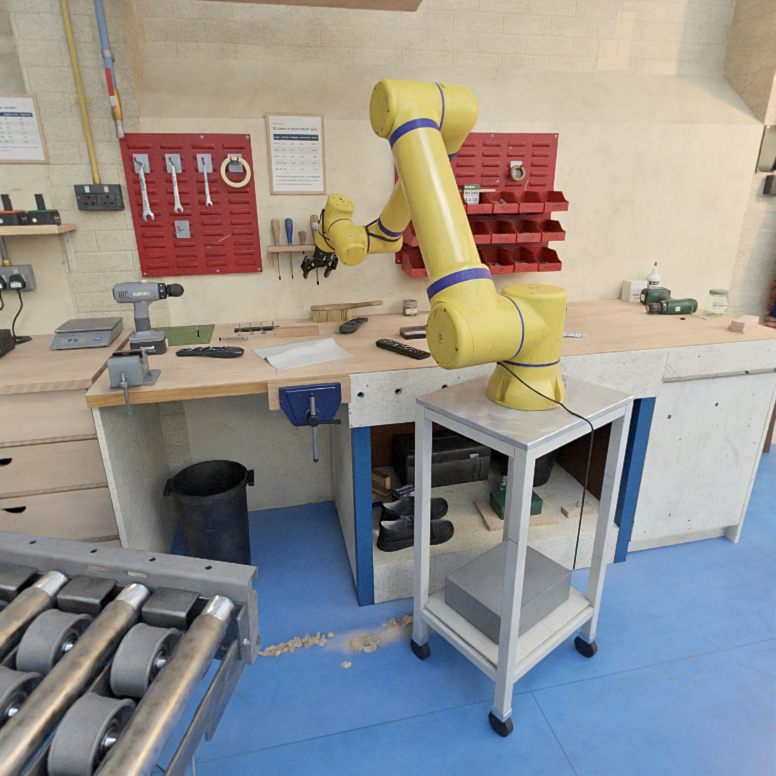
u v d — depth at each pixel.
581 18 2.367
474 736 1.476
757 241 2.604
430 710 1.550
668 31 2.467
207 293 2.136
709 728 1.490
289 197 2.080
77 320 2.010
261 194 2.055
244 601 0.959
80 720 0.725
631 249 2.473
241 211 2.039
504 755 1.426
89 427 1.640
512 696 1.589
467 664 1.697
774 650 1.734
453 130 1.407
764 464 2.867
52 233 1.769
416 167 1.291
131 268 2.045
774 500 2.544
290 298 2.213
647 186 2.384
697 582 2.031
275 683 1.640
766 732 1.477
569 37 2.383
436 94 1.344
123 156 1.901
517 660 1.445
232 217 2.046
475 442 2.375
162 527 2.128
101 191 1.900
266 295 2.188
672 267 2.552
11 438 1.601
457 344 1.182
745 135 2.402
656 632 1.808
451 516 2.159
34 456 1.634
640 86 2.443
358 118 2.045
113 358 1.423
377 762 1.412
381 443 2.498
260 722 1.521
